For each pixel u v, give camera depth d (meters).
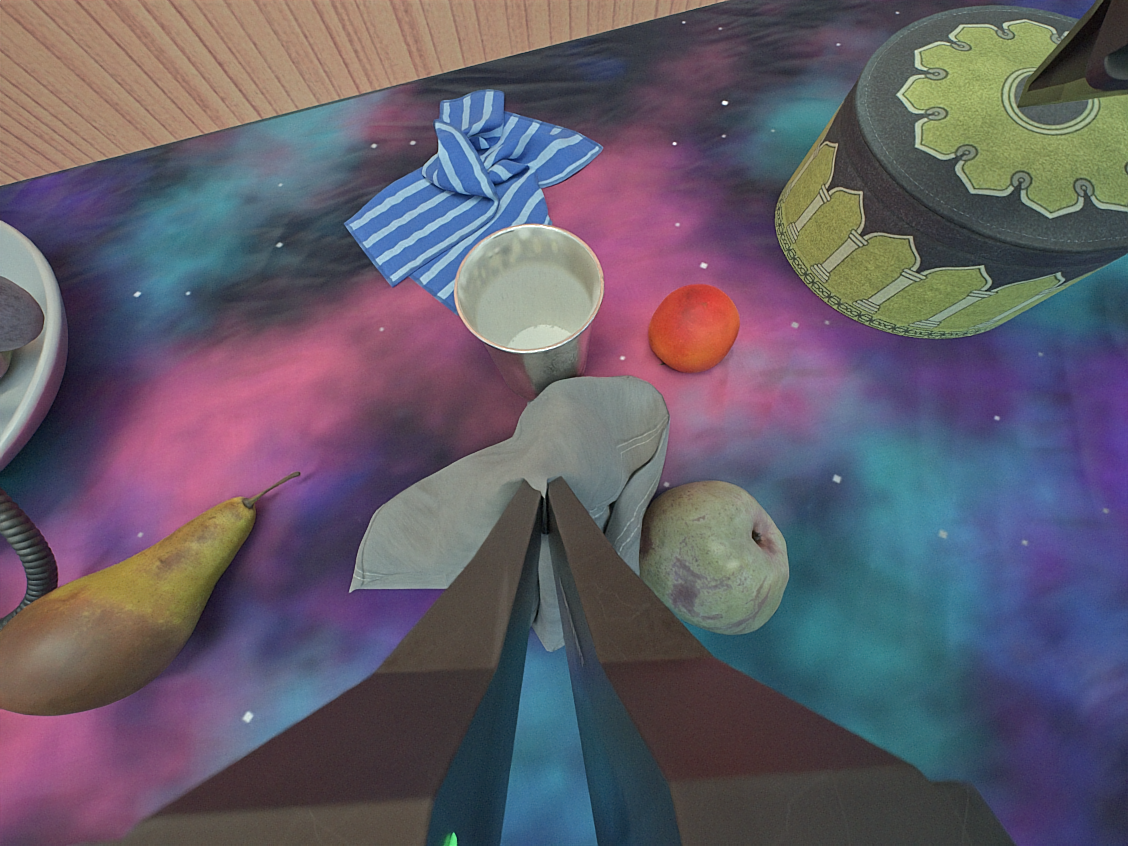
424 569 0.185
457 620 0.055
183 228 0.311
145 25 0.273
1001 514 0.224
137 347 0.280
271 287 0.291
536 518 0.081
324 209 0.310
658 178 0.306
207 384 0.269
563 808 0.193
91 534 0.242
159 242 0.307
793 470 0.236
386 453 0.250
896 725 0.197
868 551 0.222
